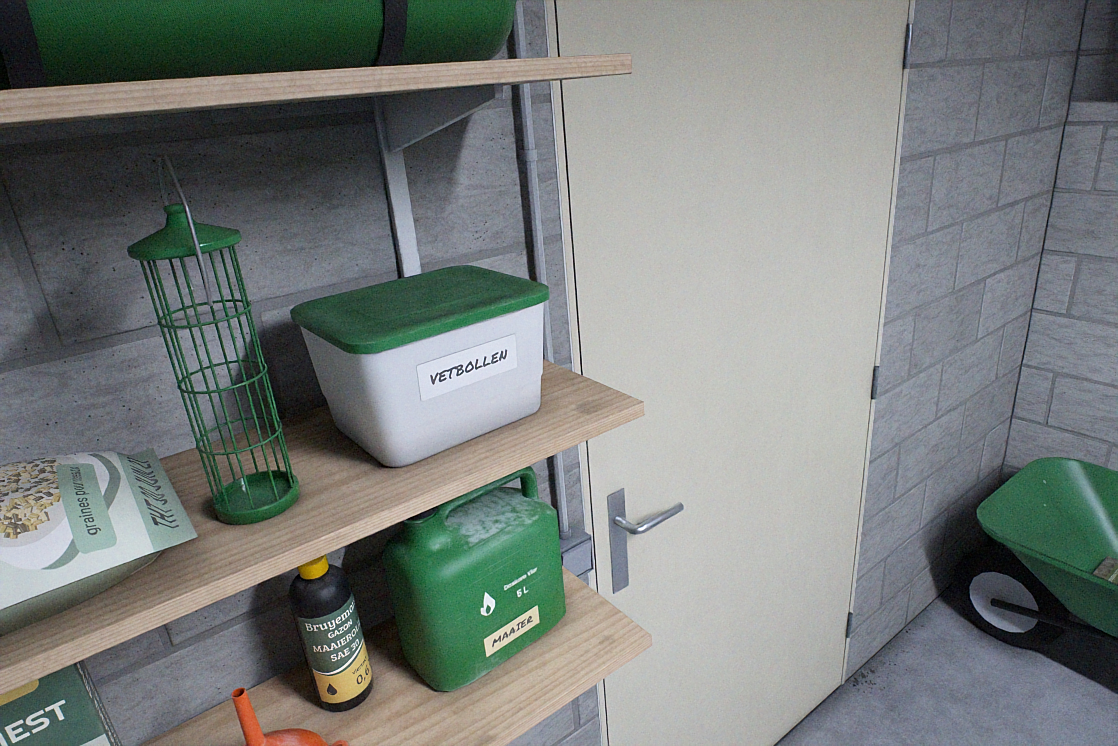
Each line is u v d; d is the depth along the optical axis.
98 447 0.758
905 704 2.101
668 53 1.097
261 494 0.682
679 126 1.152
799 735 2.033
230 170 0.765
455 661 0.882
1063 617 2.104
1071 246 2.188
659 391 1.295
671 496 1.400
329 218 0.844
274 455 0.699
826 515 1.824
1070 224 2.173
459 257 0.969
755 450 1.540
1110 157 2.041
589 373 1.175
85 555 0.539
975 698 2.100
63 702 0.672
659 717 1.591
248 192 0.782
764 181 1.320
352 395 0.708
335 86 0.525
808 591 1.876
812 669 2.025
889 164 1.568
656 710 1.575
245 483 0.632
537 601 0.951
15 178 0.654
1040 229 2.203
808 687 2.041
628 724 1.522
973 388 2.205
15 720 0.649
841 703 2.124
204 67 0.565
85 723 0.690
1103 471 2.176
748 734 1.886
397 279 0.854
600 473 1.256
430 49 0.677
